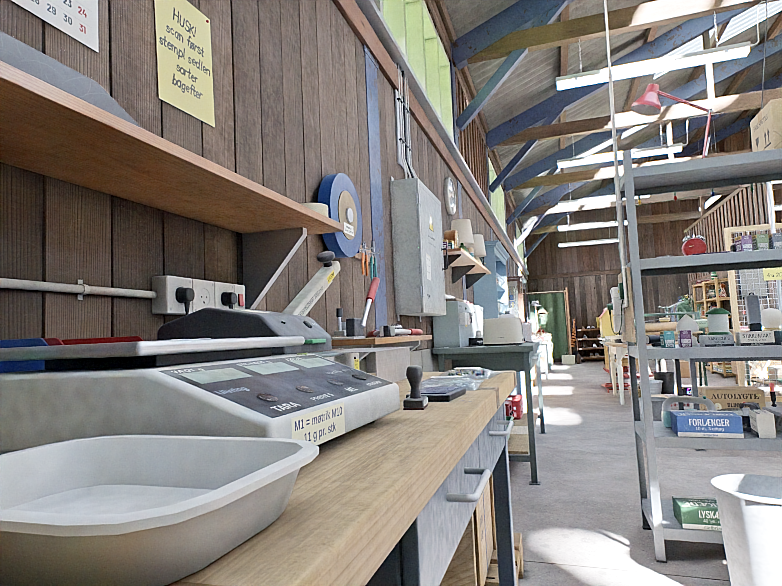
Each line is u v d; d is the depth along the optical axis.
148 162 0.917
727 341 2.315
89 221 1.058
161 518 0.222
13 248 0.911
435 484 0.497
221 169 1.009
